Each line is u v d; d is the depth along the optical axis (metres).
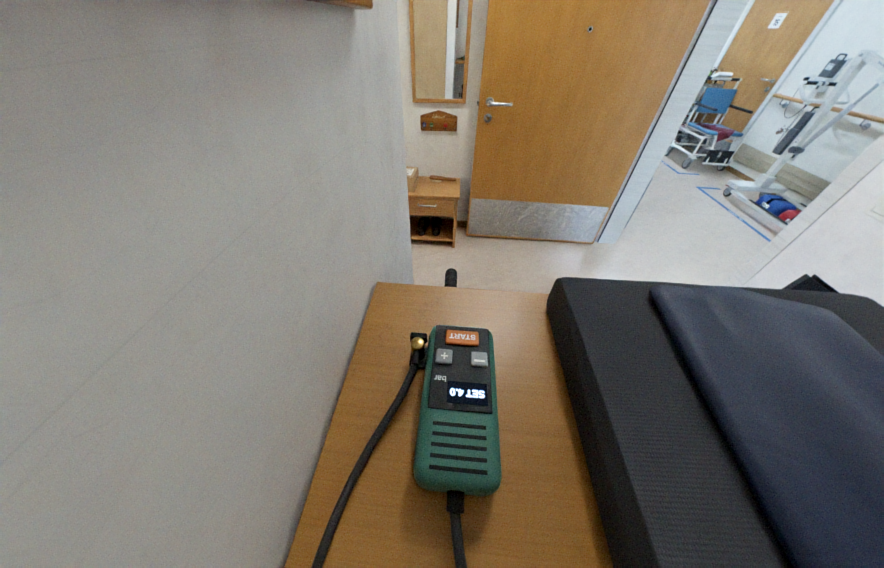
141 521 0.095
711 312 0.255
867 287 0.689
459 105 1.769
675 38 1.303
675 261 2.091
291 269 0.190
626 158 1.739
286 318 0.187
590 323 0.271
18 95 0.061
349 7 0.230
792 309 0.256
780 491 0.154
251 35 0.133
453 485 0.192
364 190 0.332
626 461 0.184
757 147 3.130
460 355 0.263
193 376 0.116
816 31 2.557
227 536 0.138
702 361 0.221
